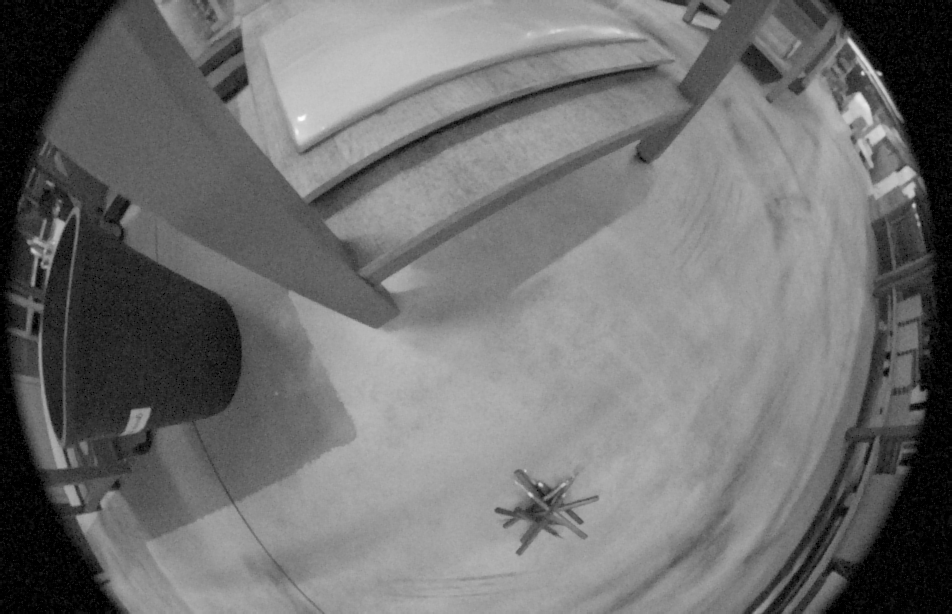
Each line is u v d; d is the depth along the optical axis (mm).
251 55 285
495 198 286
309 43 276
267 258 149
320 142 238
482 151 278
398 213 262
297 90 225
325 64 229
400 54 235
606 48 287
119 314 157
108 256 146
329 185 236
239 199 101
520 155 279
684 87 315
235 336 412
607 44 290
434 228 268
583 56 277
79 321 91
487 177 272
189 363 284
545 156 280
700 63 256
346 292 260
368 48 233
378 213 262
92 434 98
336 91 227
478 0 269
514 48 255
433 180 270
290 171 231
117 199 418
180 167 65
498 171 274
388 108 247
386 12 288
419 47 238
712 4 545
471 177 272
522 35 255
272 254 149
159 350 224
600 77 315
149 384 202
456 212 266
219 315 381
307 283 203
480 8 255
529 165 276
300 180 229
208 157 72
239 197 100
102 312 129
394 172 271
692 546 363
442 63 242
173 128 50
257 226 123
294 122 223
